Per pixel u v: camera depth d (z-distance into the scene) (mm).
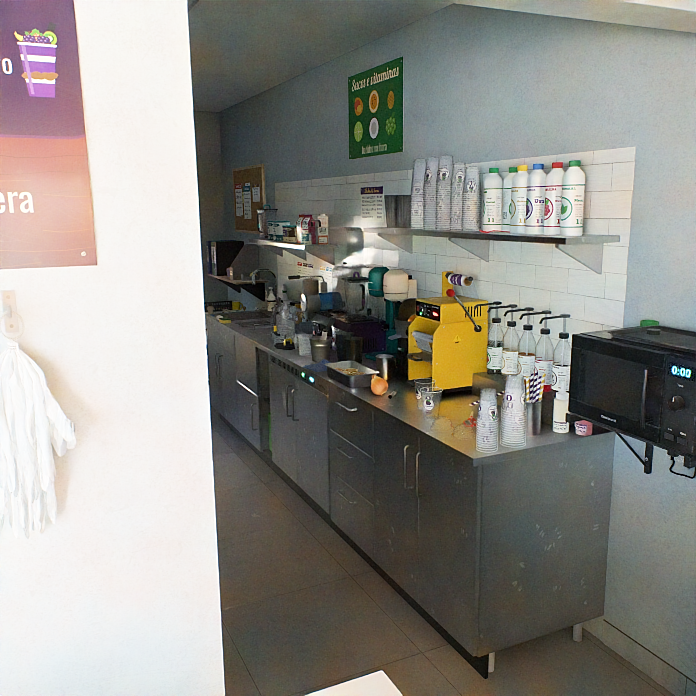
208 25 3744
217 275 6698
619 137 2560
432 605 2845
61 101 1206
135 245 1303
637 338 2141
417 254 3907
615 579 2795
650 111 2429
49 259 1241
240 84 5551
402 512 3000
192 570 1467
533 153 2980
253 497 4365
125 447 1362
